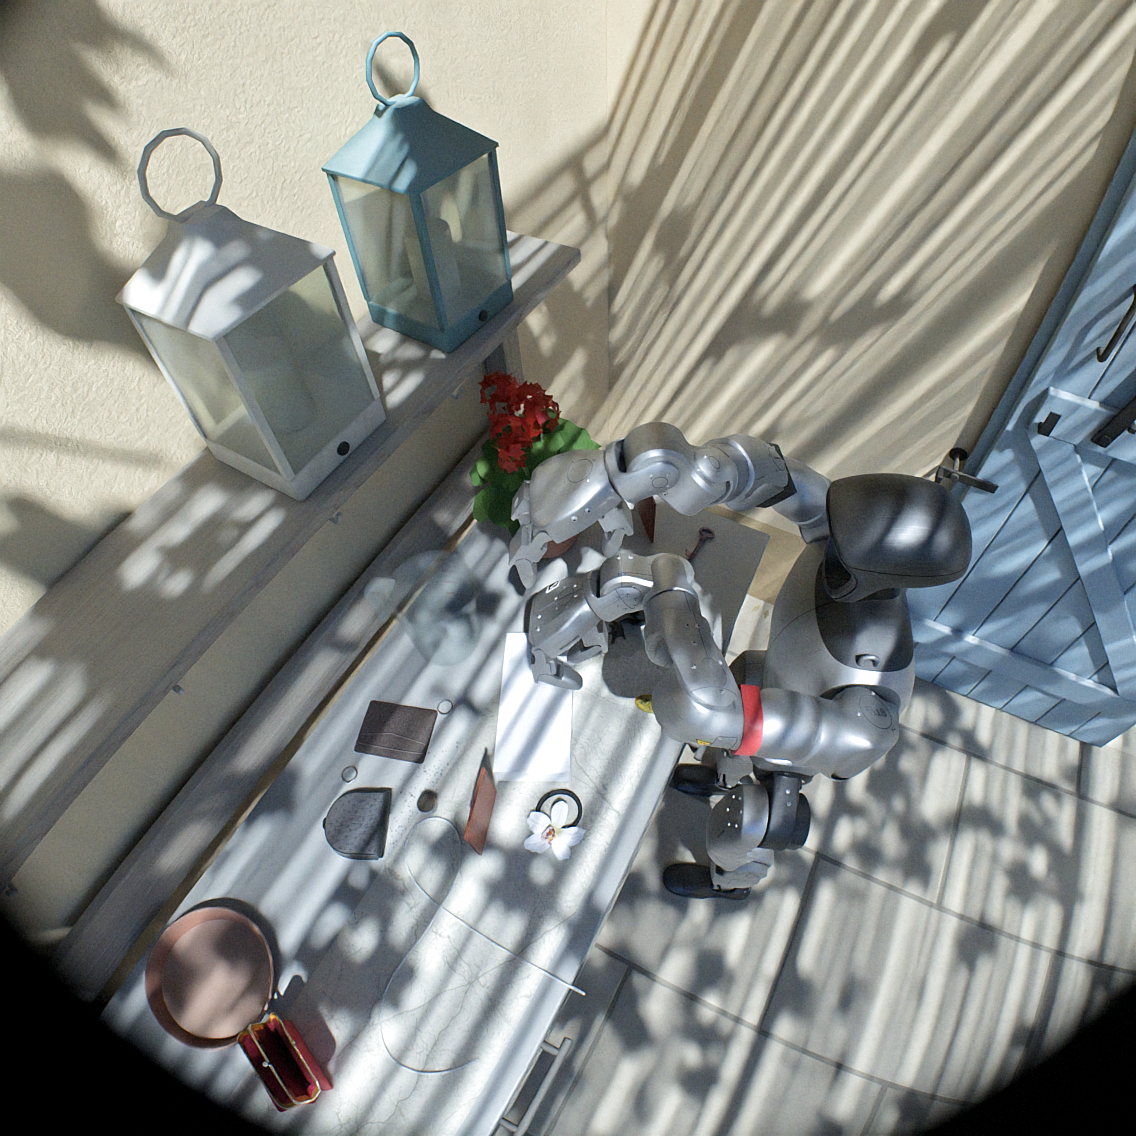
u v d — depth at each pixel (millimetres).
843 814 1569
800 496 751
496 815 823
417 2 699
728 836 986
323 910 743
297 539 574
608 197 1306
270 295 485
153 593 530
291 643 879
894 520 575
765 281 1267
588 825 813
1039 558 1313
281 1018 657
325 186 682
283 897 751
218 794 779
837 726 611
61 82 418
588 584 717
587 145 1162
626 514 639
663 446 565
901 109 952
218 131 550
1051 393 1052
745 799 974
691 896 1446
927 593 1545
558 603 738
